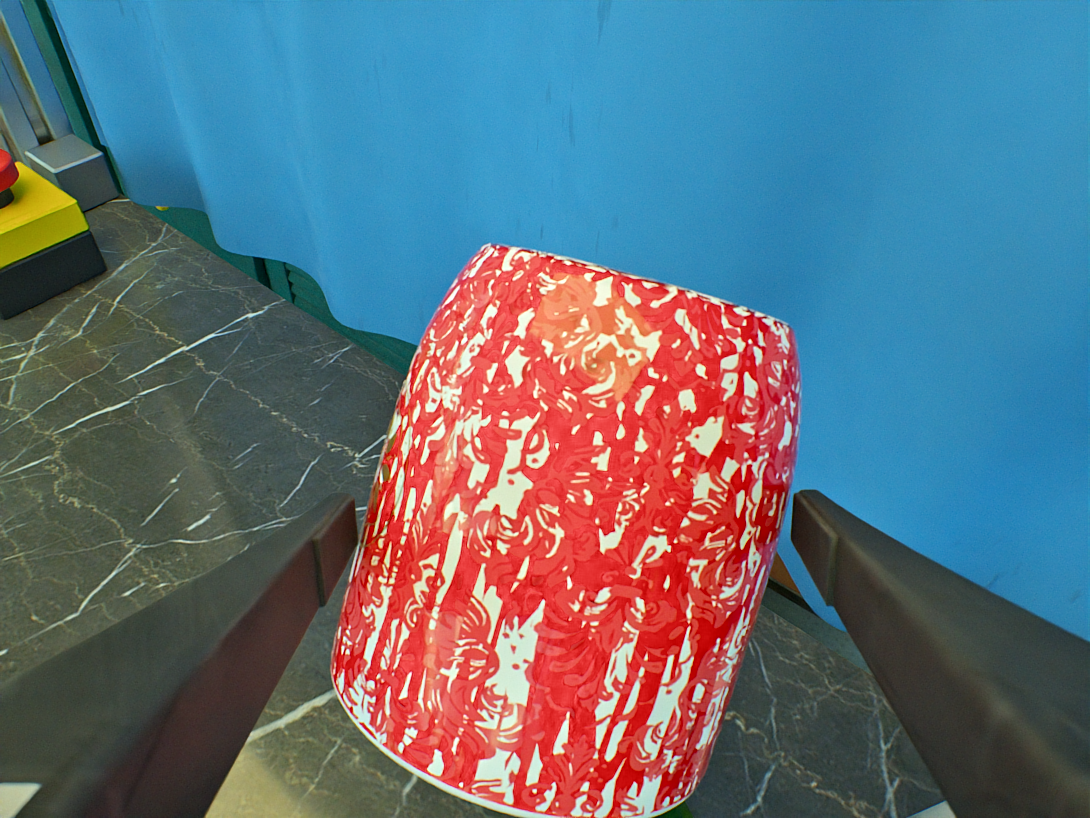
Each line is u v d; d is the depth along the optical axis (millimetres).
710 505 124
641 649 124
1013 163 205
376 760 295
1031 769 73
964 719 85
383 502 141
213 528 363
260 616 106
